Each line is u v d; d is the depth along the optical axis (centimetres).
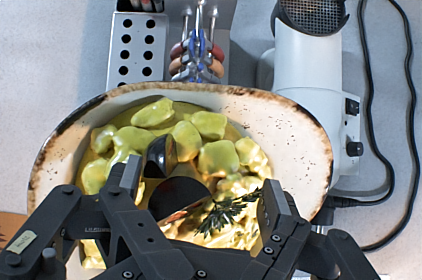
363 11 60.7
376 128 59.1
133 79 50.7
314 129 25.1
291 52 46.5
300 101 45.4
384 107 59.4
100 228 17.2
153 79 50.7
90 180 23.7
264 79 56.8
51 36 59.0
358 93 59.5
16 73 58.4
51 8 59.4
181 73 46.3
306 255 17.8
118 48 51.0
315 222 54.5
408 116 59.4
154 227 14.9
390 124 59.2
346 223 57.7
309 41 45.8
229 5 47.6
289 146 25.6
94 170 23.7
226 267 14.6
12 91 58.1
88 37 59.2
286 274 13.9
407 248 57.6
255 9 60.2
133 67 50.8
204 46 40.4
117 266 13.5
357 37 60.3
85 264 24.1
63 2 59.6
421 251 57.6
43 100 58.1
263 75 56.9
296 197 25.8
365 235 57.6
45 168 23.0
